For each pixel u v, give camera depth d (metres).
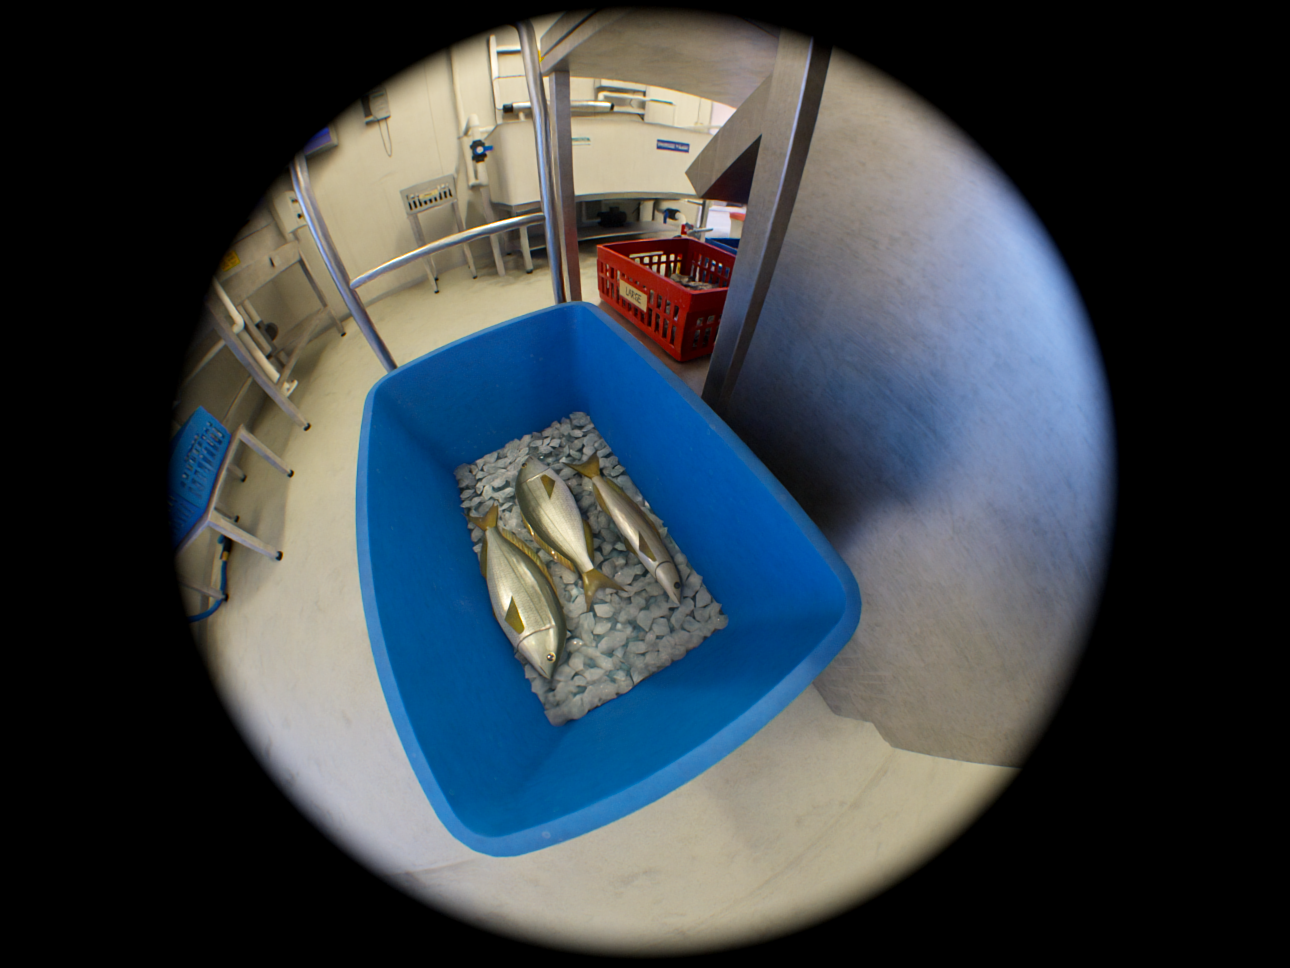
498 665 0.282
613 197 1.276
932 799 0.246
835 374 0.221
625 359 0.355
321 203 0.653
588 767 0.161
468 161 1.044
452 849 0.227
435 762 0.115
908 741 0.241
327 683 0.362
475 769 0.140
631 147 1.020
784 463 0.333
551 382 0.481
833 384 0.228
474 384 0.399
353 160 0.588
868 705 0.319
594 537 0.436
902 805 0.265
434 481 0.383
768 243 0.219
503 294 1.296
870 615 0.282
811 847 0.256
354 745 0.303
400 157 0.778
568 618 0.371
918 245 0.104
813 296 0.200
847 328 0.188
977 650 0.146
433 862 0.192
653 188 1.302
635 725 0.208
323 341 1.213
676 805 0.343
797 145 0.130
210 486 0.270
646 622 0.374
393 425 0.317
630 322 0.704
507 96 0.780
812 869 0.219
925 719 0.211
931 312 0.122
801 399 0.269
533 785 0.153
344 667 0.397
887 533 0.231
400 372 0.313
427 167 0.946
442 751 0.128
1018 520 0.106
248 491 0.587
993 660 0.128
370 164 0.687
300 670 0.352
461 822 0.090
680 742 0.148
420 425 0.383
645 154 1.085
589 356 0.449
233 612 0.343
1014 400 0.092
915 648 0.223
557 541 0.397
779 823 0.304
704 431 0.280
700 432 0.286
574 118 0.768
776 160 0.150
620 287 0.647
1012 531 0.112
